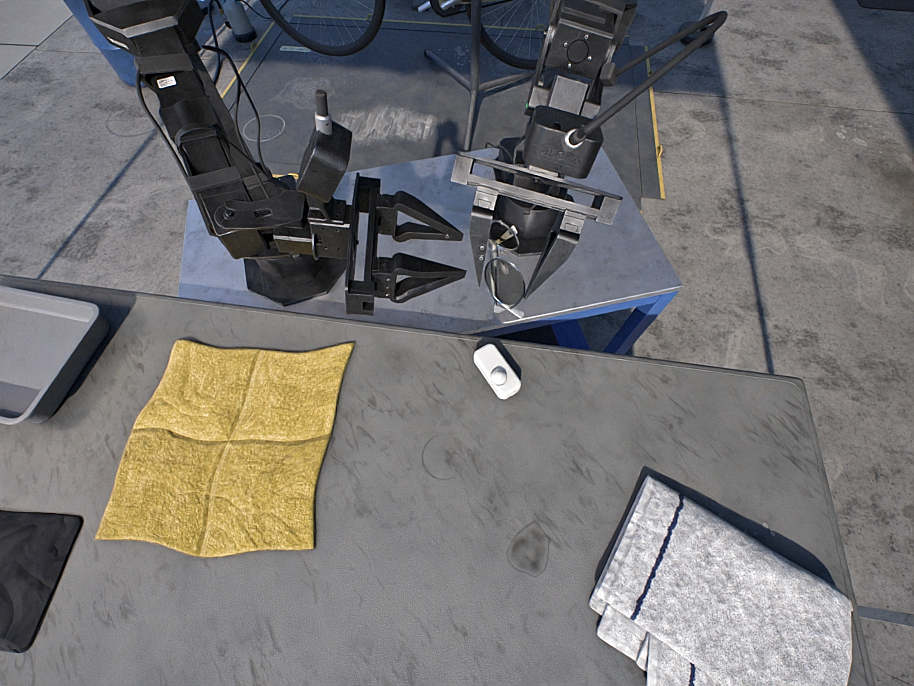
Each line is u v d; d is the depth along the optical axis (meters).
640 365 0.625
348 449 0.575
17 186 1.912
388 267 0.351
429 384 0.618
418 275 0.357
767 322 1.500
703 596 0.458
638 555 0.490
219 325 0.672
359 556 0.513
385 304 0.742
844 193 1.791
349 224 0.345
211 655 0.468
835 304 1.530
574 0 0.306
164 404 0.605
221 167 0.359
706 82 2.180
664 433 0.577
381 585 0.498
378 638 0.474
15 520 0.535
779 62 2.257
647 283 0.753
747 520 0.523
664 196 1.790
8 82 2.318
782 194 1.793
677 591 0.462
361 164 1.924
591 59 0.311
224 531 0.525
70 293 0.708
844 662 0.419
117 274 1.658
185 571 0.508
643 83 0.196
